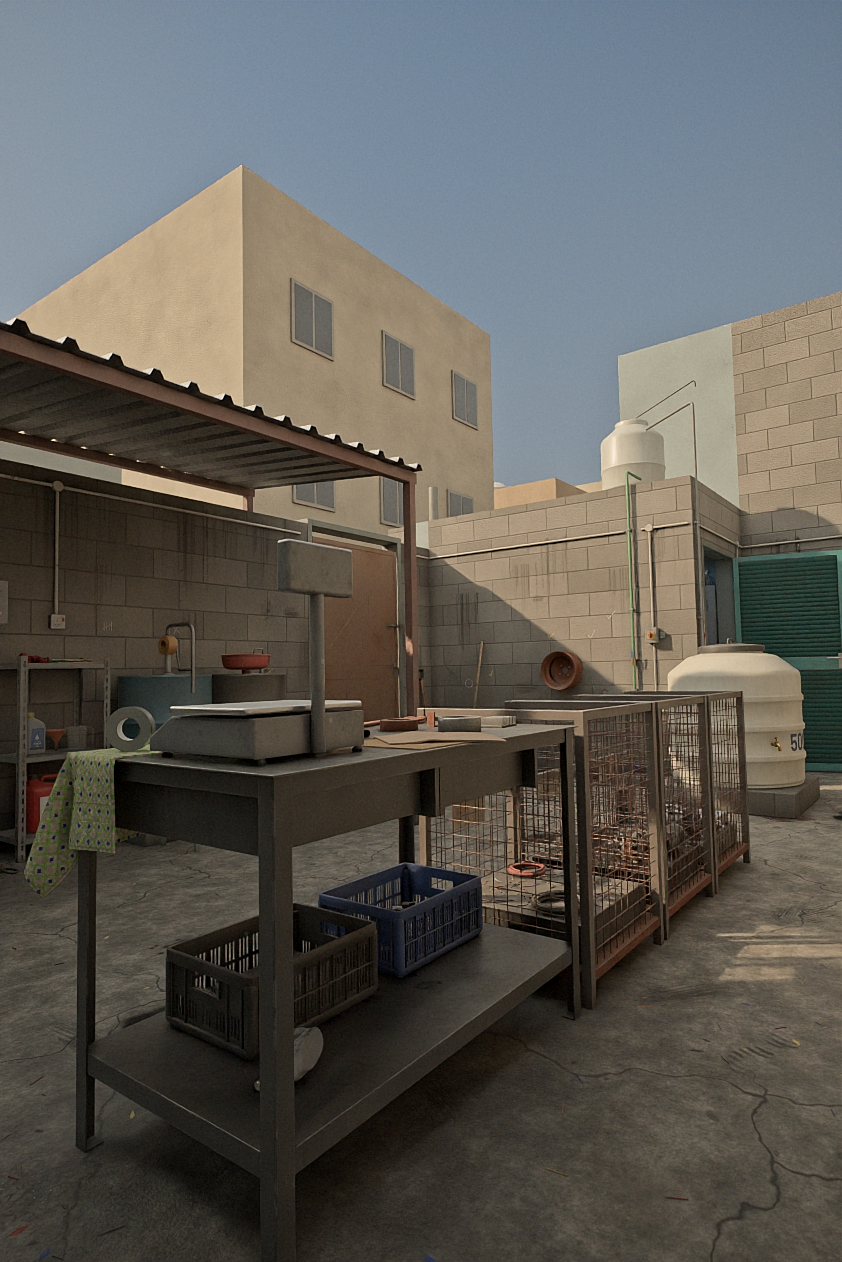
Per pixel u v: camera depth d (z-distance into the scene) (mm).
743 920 2791
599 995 2173
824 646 6656
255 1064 1453
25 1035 1997
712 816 3143
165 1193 1374
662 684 6130
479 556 7284
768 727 4827
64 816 1566
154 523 5065
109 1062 1472
